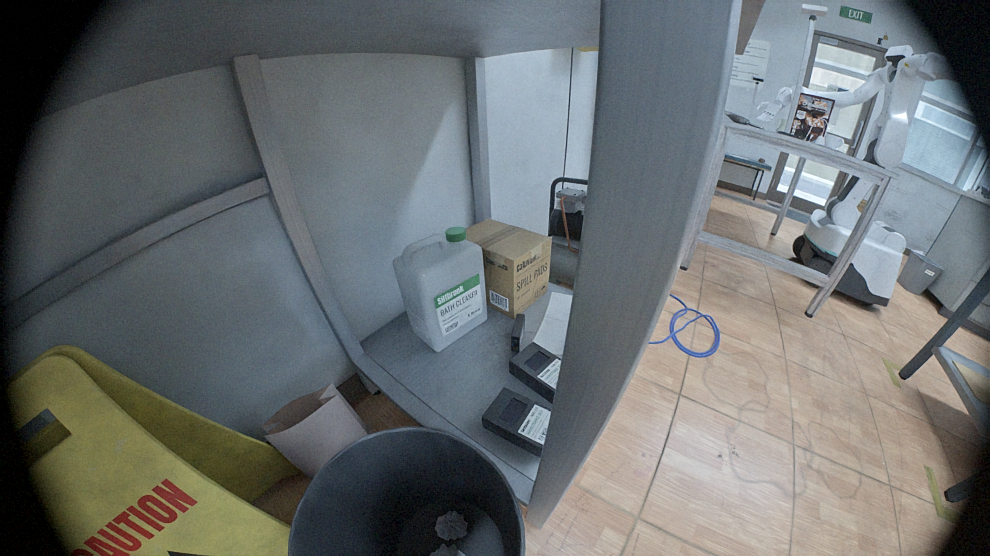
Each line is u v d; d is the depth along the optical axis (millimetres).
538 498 340
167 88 209
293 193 411
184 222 285
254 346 474
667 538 447
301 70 355
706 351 857
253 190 359
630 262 99
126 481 136
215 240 358
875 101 1326
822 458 496
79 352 120
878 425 509
